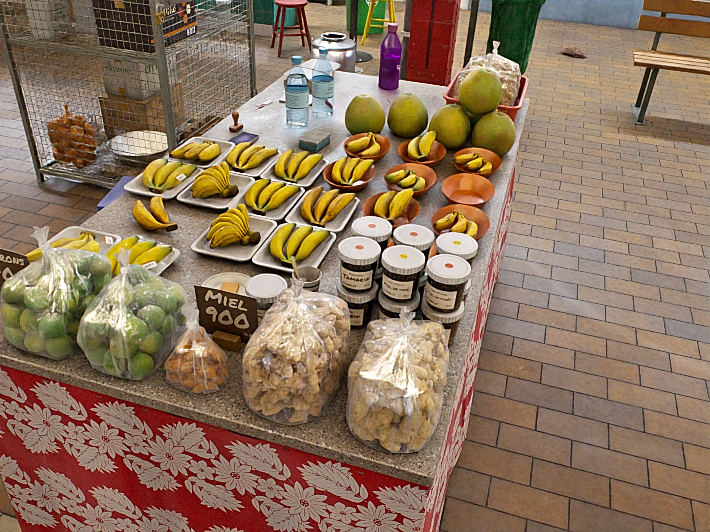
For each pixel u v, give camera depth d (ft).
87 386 3.917
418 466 3.467
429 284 4.028
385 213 5.545
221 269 4.920
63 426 4.272
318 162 6.410
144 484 4.373
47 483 4.742
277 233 5.114
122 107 12.253
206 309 4.124
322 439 3.591
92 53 10.037
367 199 5.692
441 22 15.008
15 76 10.707
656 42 15.911
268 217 5.482
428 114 7.878
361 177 6.319
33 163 11.600
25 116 11.094
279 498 3.965
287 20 21.500
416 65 15.716
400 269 3.979
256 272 4.909
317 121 7.519
